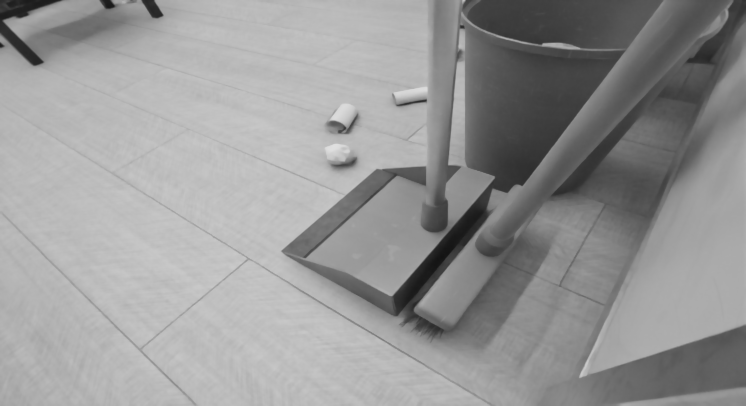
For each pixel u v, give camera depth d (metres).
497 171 0.555
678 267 0.282
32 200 0.709
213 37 1.211
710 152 0.392
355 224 0.574
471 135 0.551
